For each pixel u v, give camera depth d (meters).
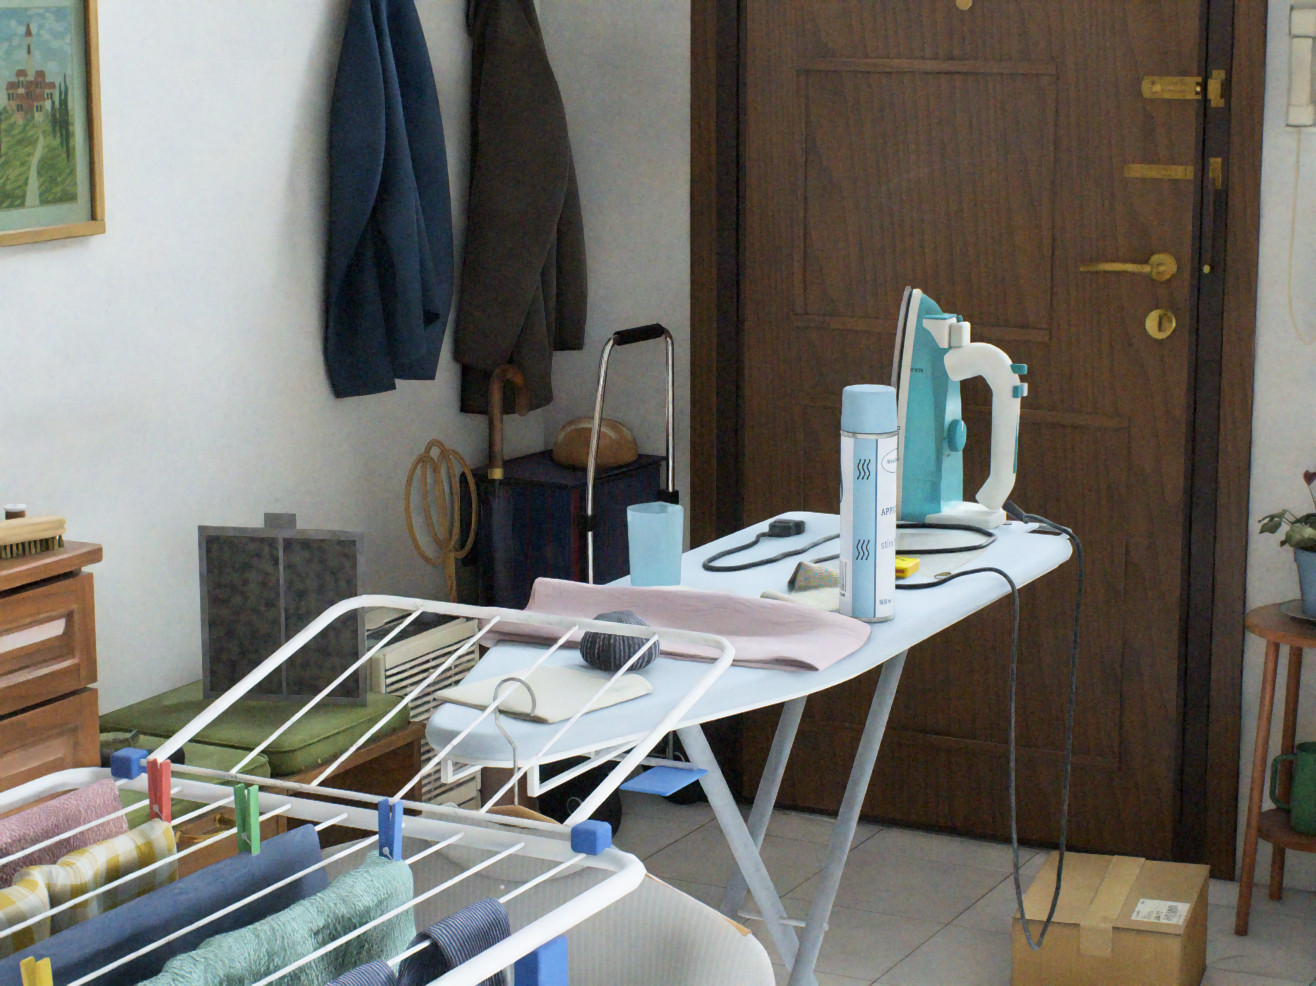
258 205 4.534
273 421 4.621
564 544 5.008
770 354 5.148
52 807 2.158
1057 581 4.959
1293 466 4.741
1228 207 4.706
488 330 5.020
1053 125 4.820
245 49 4.468
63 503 4.166
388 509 4.951
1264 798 4.860
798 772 5.262
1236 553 4.797
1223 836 4.891
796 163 5.056
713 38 5.096
